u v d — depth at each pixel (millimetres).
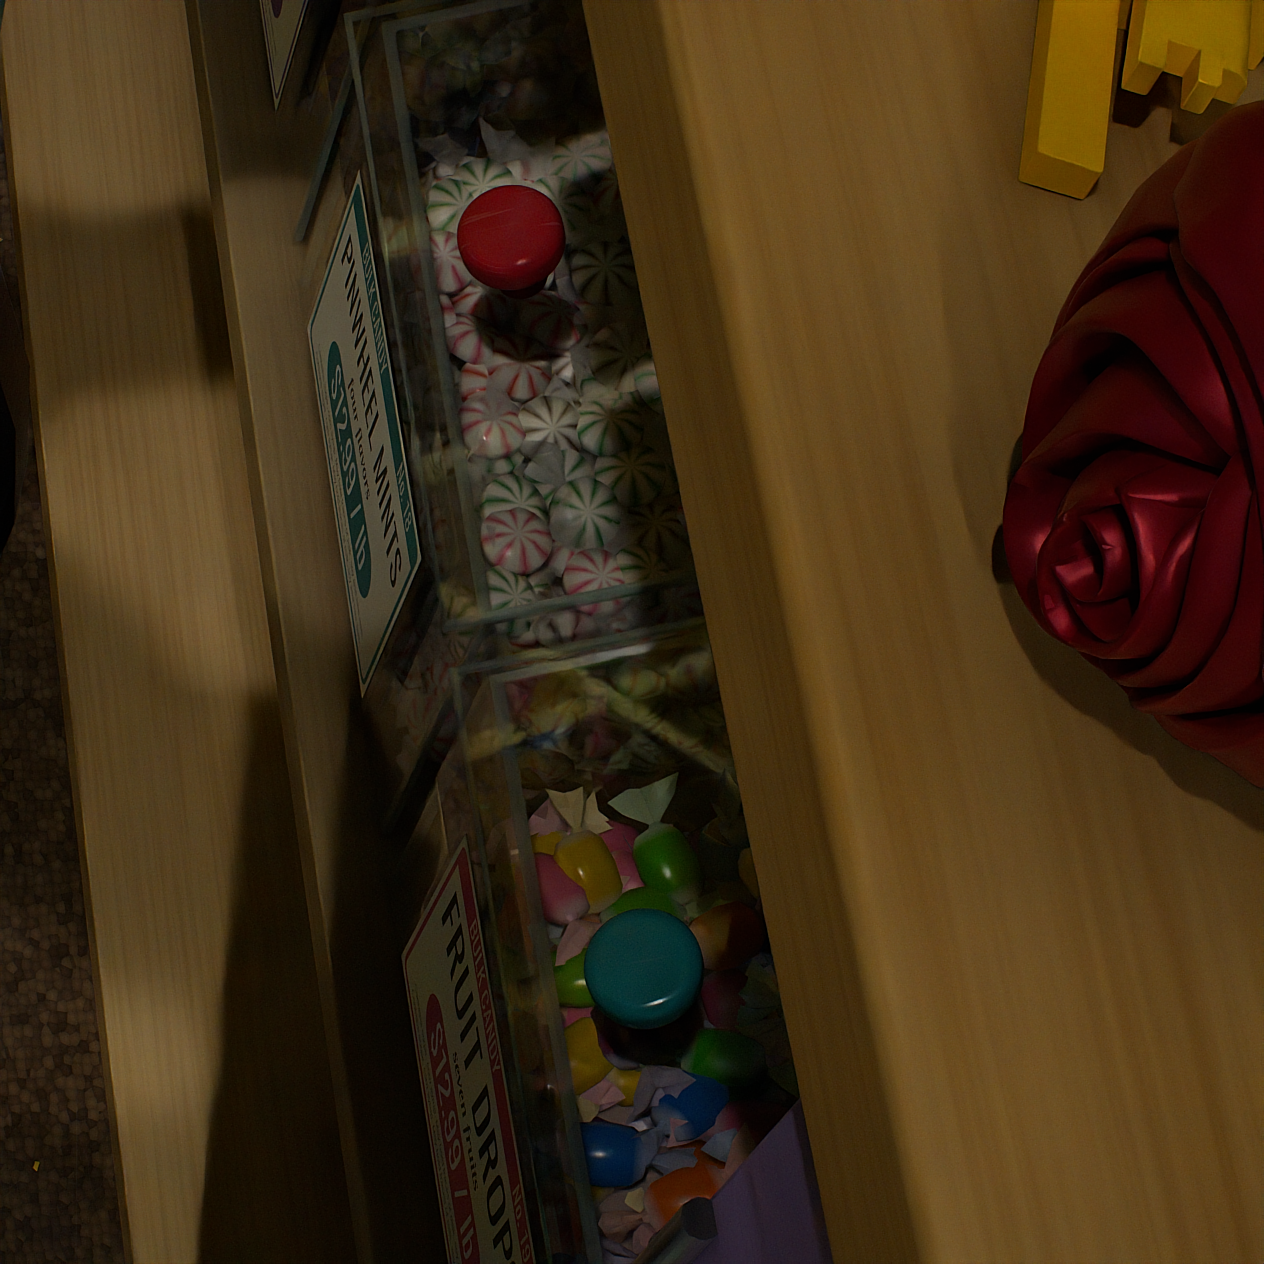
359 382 960
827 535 438
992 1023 411
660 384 479
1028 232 469
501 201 878
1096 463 401
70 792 1353
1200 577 384
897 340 455
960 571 440
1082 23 480
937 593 438
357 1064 946
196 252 1357
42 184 1353
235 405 1329
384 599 940
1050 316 463
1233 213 377
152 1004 1206
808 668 430
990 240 467
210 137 1083
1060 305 465
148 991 1208
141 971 1211
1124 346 407
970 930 416
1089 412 402
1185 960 422
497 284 876
